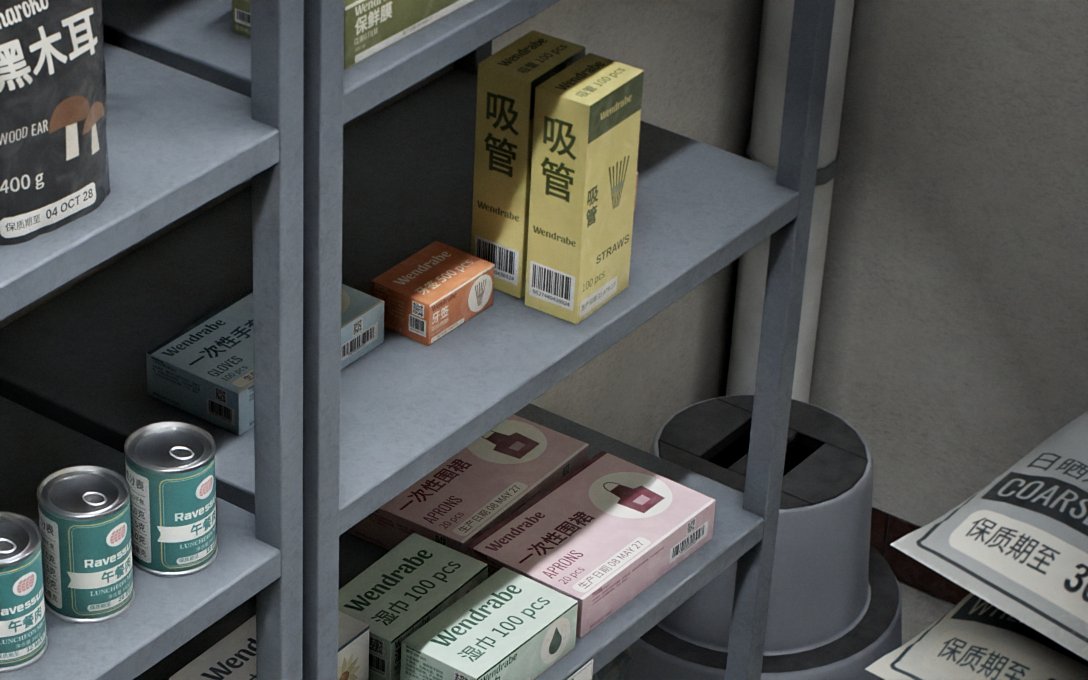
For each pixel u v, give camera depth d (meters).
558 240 3.001
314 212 2.590
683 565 3.418
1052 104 3.847
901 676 3.593
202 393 2.886
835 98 3.947
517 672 3.221
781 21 3.882
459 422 2.902
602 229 3.008
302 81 2.496
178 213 2.438
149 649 2.642
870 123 4.030
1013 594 3.457
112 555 2.622
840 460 3.872
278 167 2.519
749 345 4.159
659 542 3.366
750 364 4.172
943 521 3.525
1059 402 4.048
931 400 4.177
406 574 3.299
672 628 3.926
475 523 3.391
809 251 4.066
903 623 4.285
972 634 3.594
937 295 4.090
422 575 3.298
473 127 3.356
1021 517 3.493
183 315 3.050
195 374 2.881
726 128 4.031
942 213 4.025
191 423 2.899
